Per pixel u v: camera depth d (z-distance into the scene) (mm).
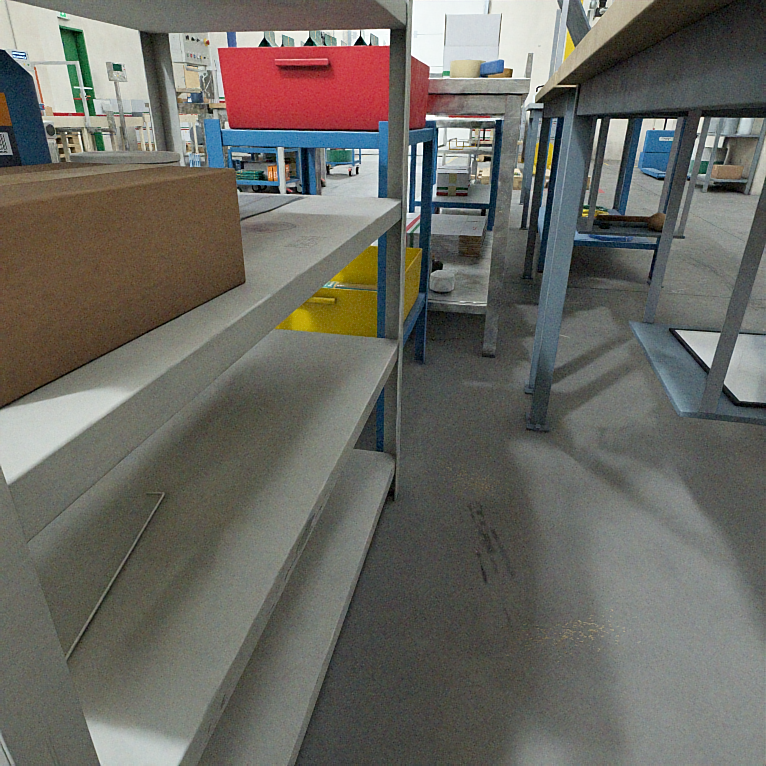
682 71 442
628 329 2217
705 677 833
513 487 1258
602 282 2854
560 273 1329
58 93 9047
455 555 1060
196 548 554
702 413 909
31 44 8670
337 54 1087
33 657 229
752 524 1151
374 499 1050
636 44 559
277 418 794
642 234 2336
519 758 725
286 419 791
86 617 476
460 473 1305
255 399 846
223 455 706
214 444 729
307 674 719
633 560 1053
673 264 3229
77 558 539
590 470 1322
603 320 2313
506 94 1607
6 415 260
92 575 520
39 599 229
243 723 660
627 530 1130
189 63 4723
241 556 544
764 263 3277
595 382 1766
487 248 2711
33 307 274
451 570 1025
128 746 380
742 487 1267
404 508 1186
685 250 3583
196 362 340
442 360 1913
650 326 1287
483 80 1571
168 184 359
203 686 420
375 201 934
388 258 1022
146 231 345
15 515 212
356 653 864
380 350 1030
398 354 1062
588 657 862
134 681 423
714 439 1457
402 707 786
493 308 1865
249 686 703
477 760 722
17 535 214
